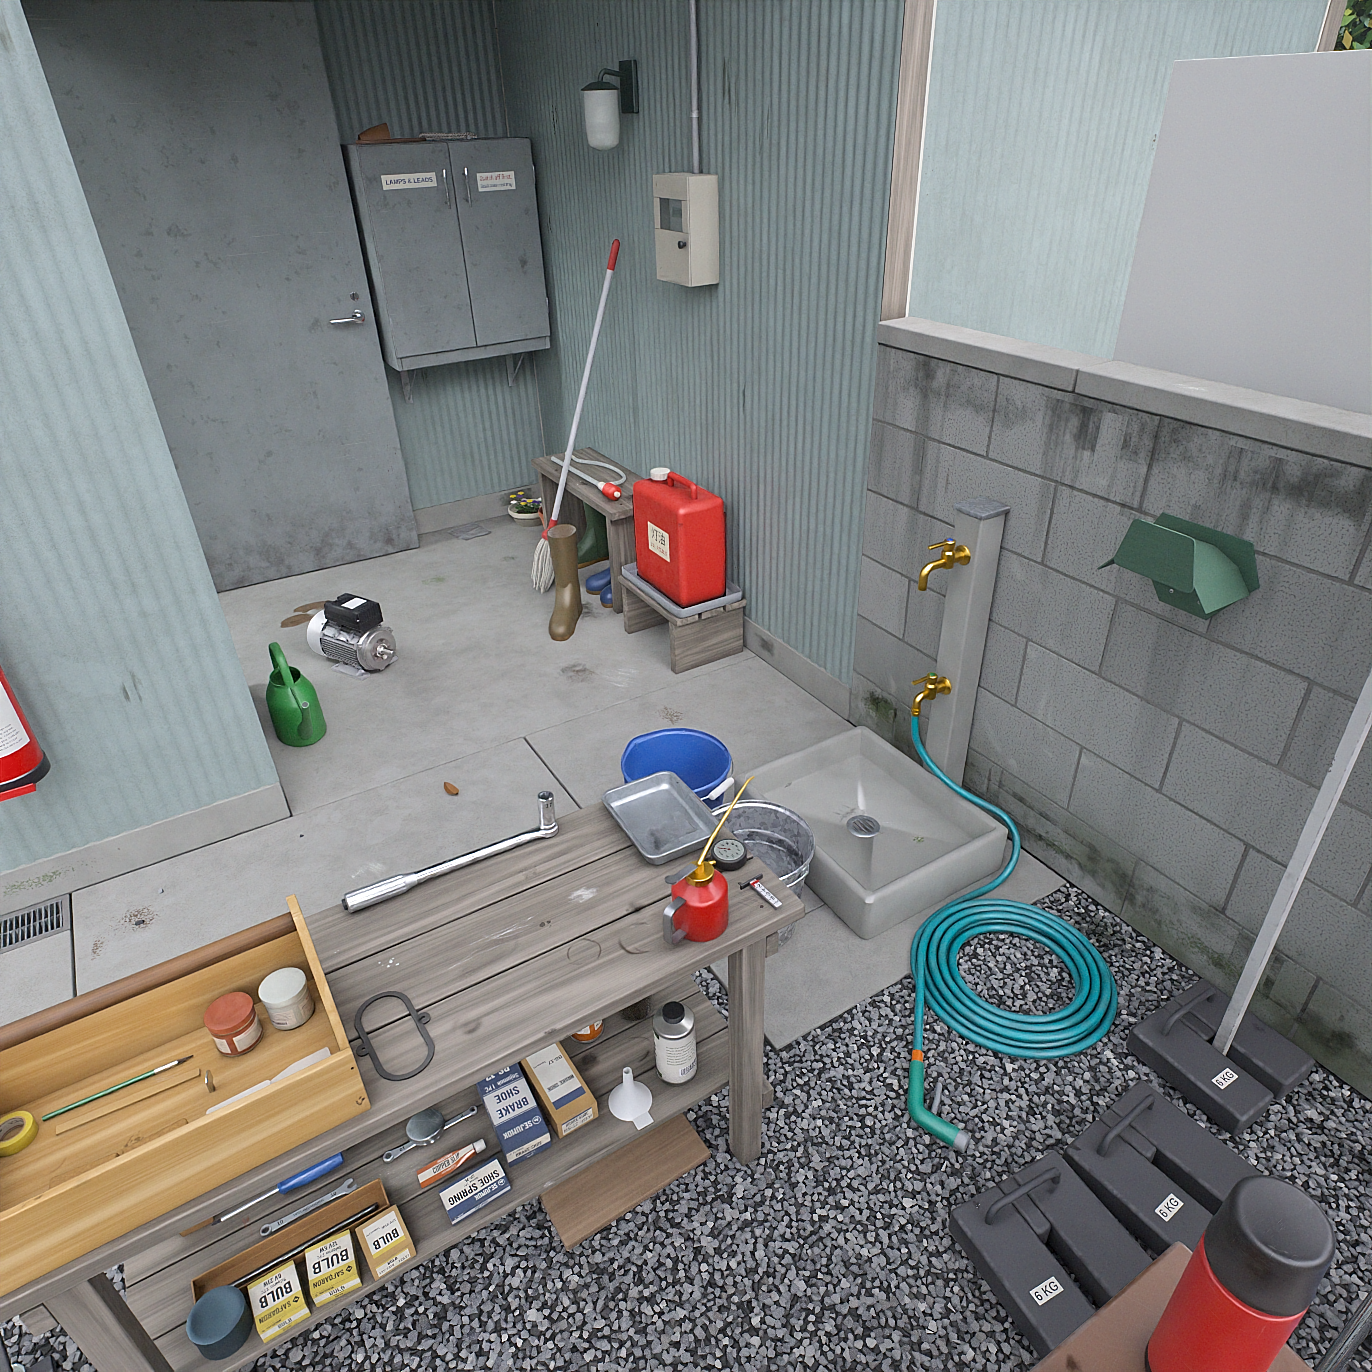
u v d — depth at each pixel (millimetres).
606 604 3625
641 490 3116
